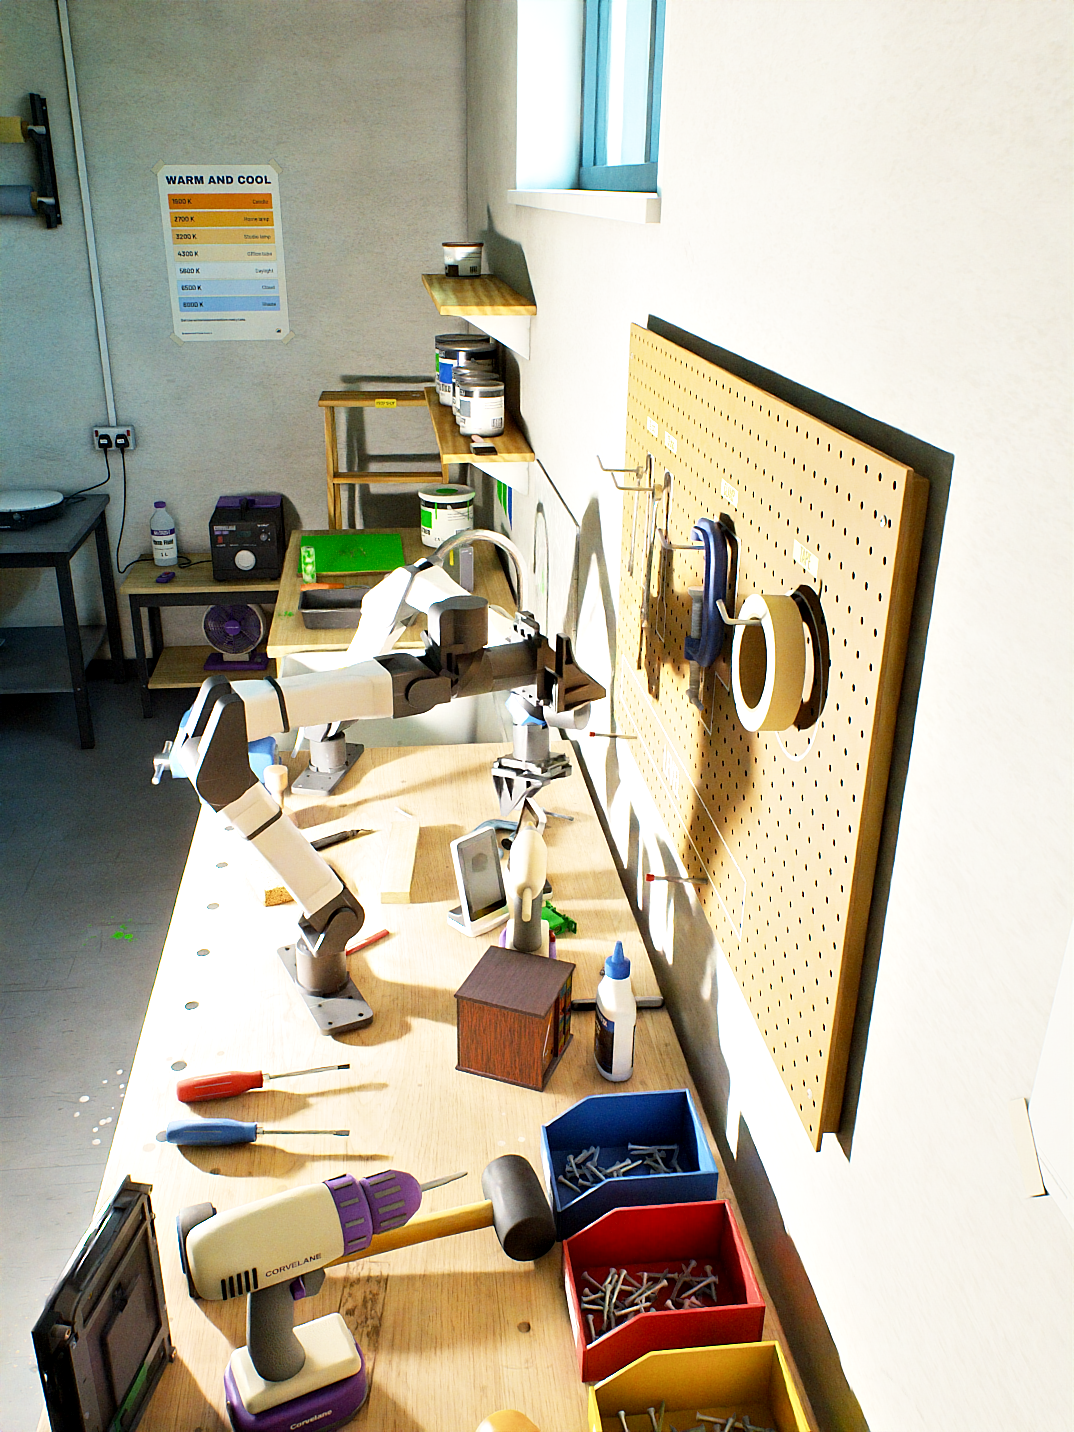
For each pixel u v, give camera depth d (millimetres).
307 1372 1034
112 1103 2753
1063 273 648
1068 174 640
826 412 997
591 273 2036
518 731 1925
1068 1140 672
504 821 2042
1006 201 704
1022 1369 735
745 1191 1319
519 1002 1424
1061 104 644
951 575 789
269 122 4362
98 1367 977
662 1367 1043
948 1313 833
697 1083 1515
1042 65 661
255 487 4864
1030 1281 722
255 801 1445
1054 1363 698
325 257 4557
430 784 2185
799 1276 1148
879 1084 939
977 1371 794
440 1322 1154
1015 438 703
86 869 3686
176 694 4946
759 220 1150
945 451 791
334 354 4696
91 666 5071
